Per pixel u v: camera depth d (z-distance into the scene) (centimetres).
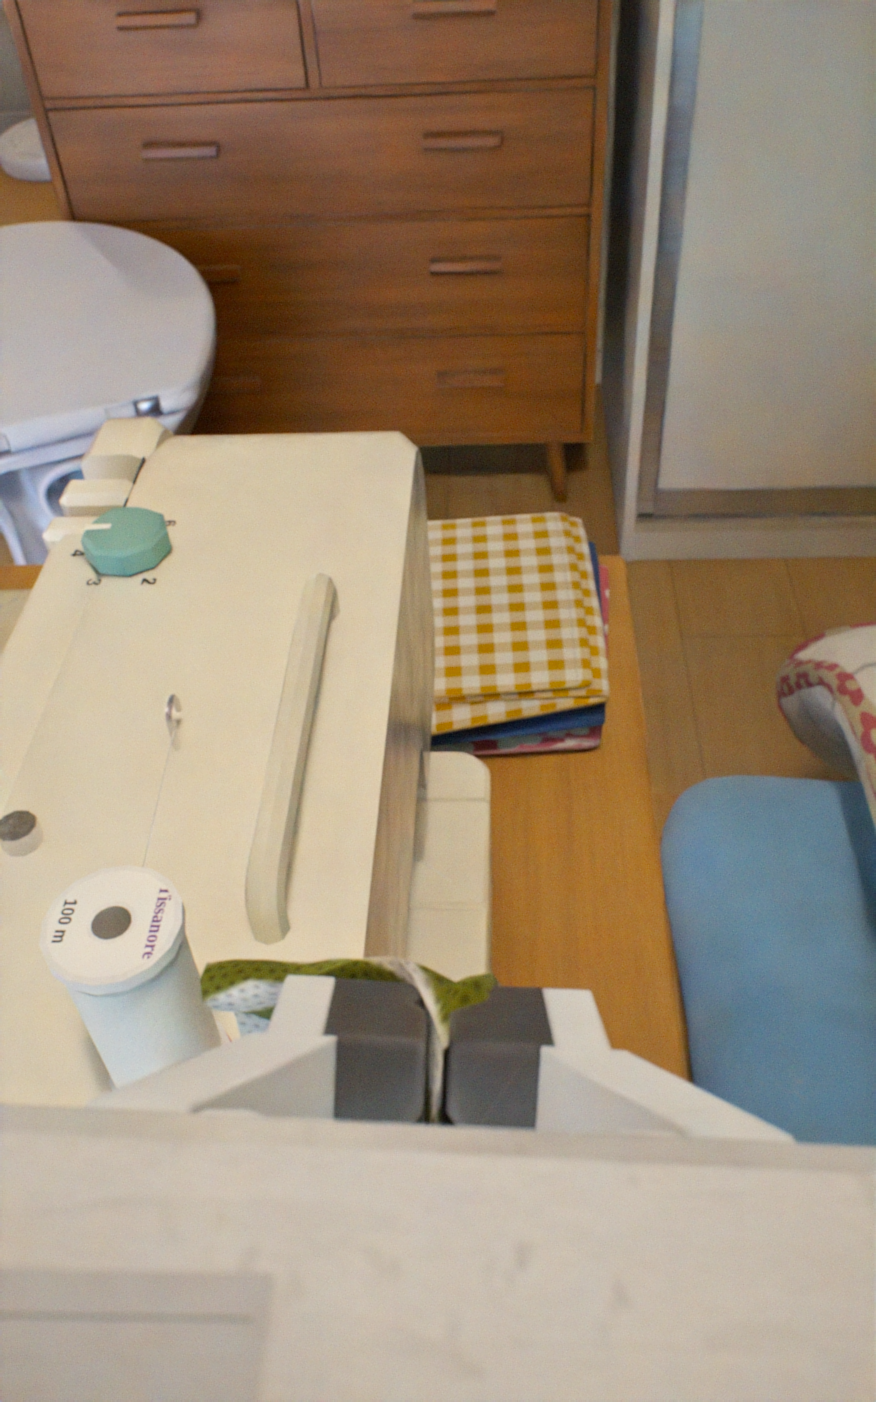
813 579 193.9
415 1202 6.2
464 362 190.3
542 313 183.9
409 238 176.5
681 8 142.9
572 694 65.4
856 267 164.1
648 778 67.2
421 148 167.4
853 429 181.9
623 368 192.1
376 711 31.8
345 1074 10.5
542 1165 6.7
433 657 49.7
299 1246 5.8
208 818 29.0
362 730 31.0
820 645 103.2
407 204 173.0
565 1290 5.6
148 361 142.6
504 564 72.9
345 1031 10.6
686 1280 5.7
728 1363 5.1
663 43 144.0
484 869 51.7
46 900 27.5
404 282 181.3
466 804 54.4
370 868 28.1
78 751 30.9
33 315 151.8
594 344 187.2
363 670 32.6
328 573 35.8
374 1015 11.0
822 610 188.3
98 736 31.3
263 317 186.3
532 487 217.0
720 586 193.8
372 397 195.5
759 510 192.6
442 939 49.1
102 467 41.9
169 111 165.3
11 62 355.0
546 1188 6.4
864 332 170.8
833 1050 76.0
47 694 33.1
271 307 185.1
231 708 31.8
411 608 39.4
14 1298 5.3
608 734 69.7
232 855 28.2
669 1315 5.4
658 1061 54.5
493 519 76.4
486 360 189.9
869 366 174.5
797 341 172.2
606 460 222.2
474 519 76.7
